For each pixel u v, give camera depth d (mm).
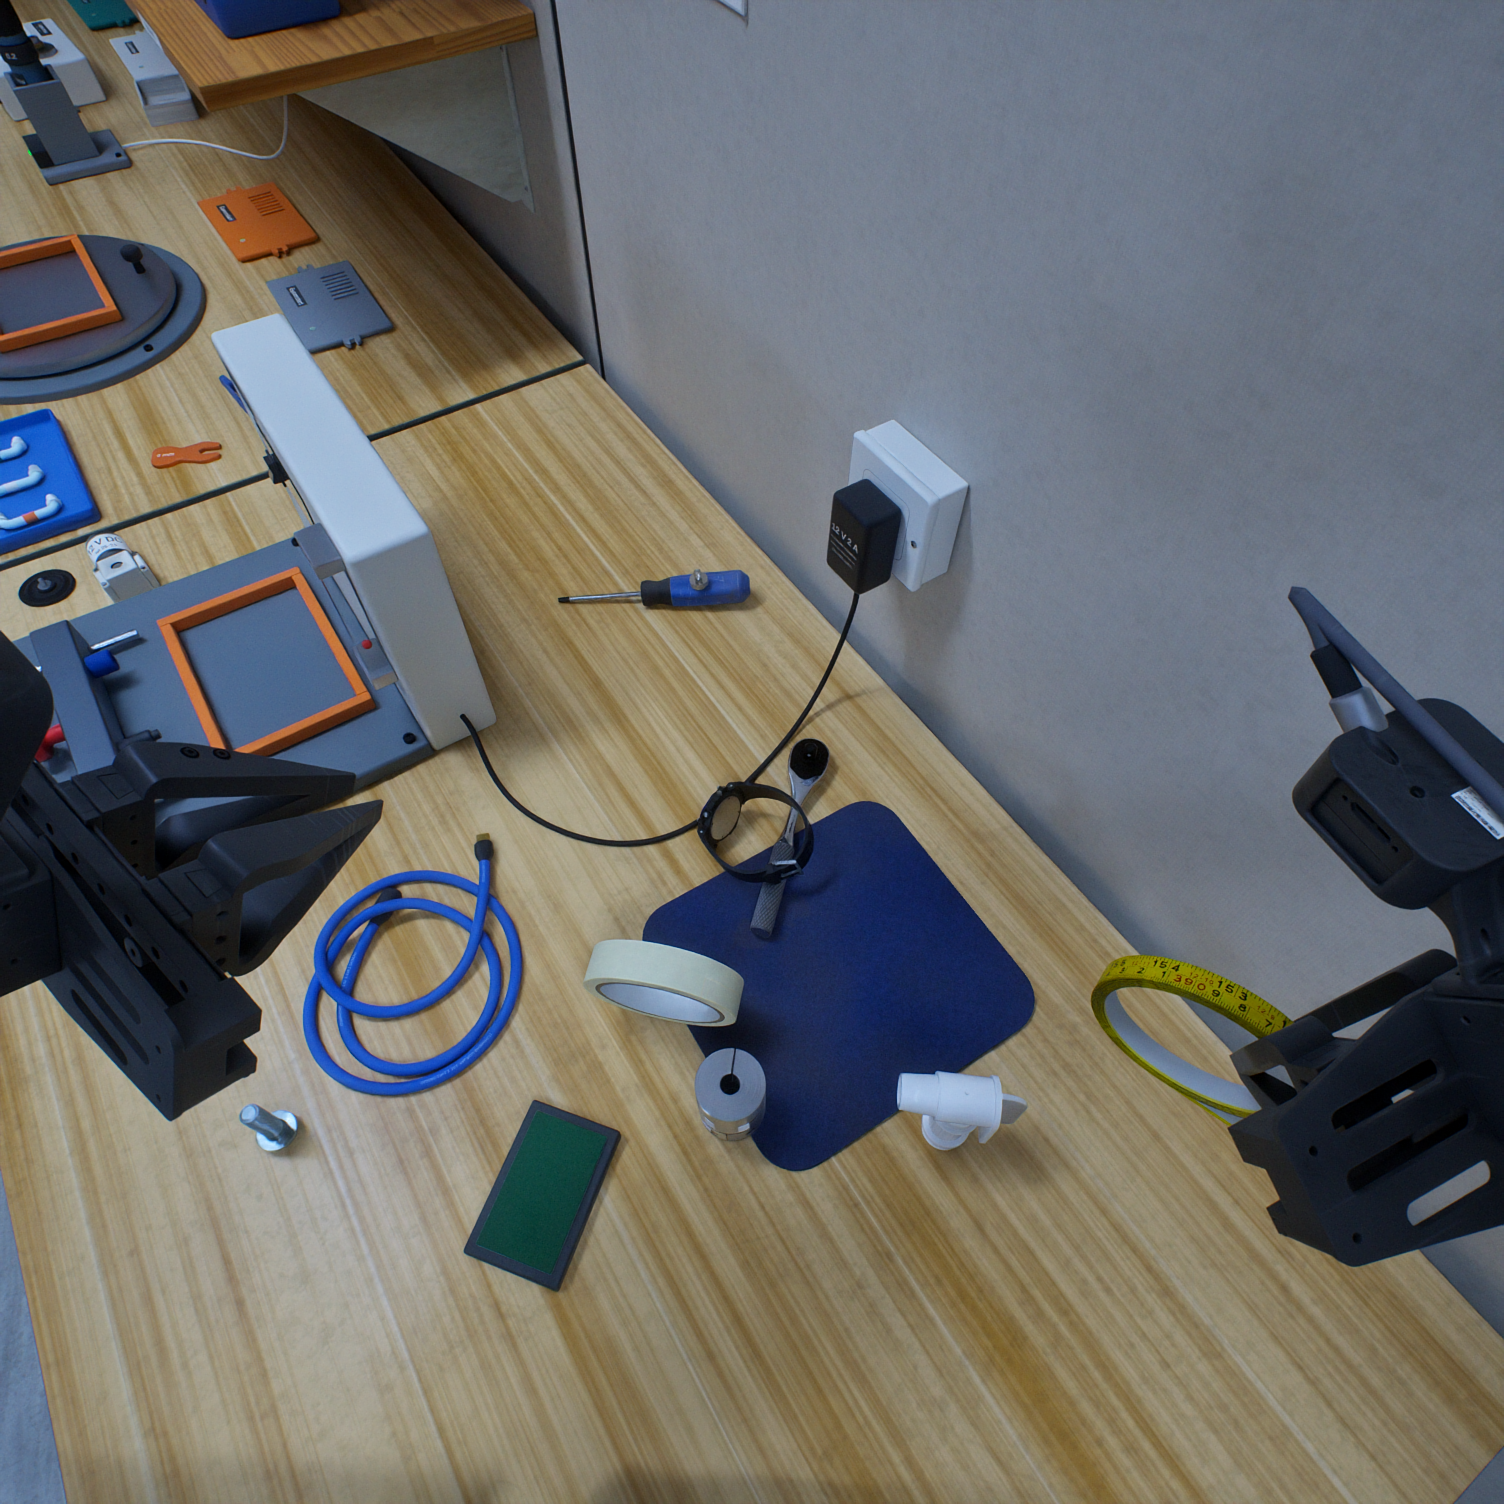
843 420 717
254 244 1164
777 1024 644
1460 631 405
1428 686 427
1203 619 515
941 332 585
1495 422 360
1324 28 350
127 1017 277
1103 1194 592
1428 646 419
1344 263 378
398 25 814
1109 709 612
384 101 897
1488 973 270
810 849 681
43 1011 649
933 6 486
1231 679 518
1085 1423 528
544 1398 531
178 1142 603
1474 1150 281
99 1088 621
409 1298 557
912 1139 608
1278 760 516
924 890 701
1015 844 727
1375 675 275
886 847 720
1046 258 495
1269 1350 548
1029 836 762
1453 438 374
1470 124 328
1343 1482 517
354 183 1265
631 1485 511
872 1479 513
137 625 818
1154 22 399
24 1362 1302
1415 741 276
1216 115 394
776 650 832
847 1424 526
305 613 828
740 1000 653
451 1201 585
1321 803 285
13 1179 591
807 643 836
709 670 818
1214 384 448
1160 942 680
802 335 712
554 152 928
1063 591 598
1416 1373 544
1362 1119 303
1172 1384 539
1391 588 421
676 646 833
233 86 758
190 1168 595
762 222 691
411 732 759
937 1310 556
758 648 833
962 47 482
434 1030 643
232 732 757
